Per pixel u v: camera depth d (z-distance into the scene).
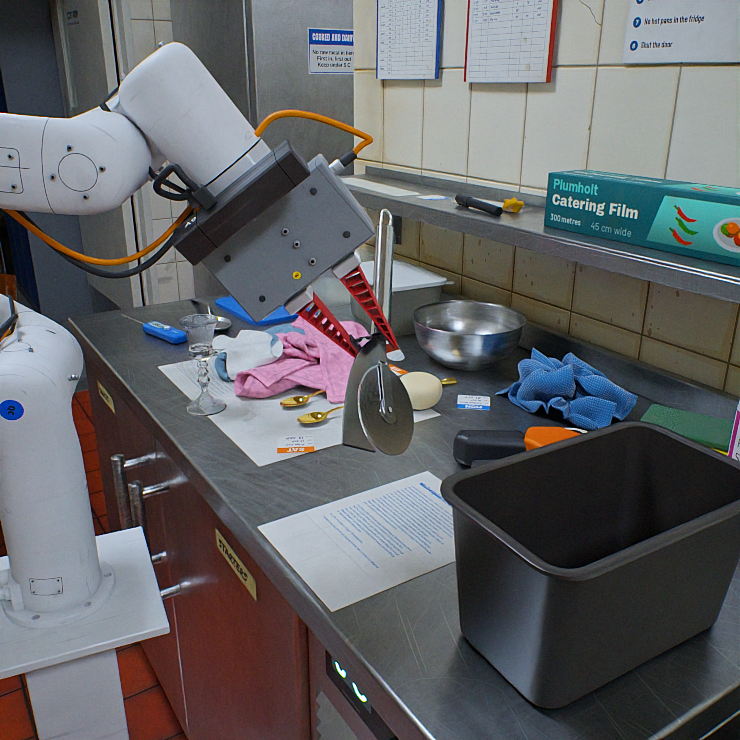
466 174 1.487
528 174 1.342
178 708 1.463
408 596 0.717
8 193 0.574
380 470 0.948
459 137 1.481
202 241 0.597
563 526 0.717
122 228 3.424
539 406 1.091
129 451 1.381
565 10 1.202
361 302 0.706
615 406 1.054
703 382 1.121
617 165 1.176
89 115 0.588
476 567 0.606
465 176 1.491
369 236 0.661
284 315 1.542
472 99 1.428
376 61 1.649
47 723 0.884
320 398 1.160
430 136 1.558
